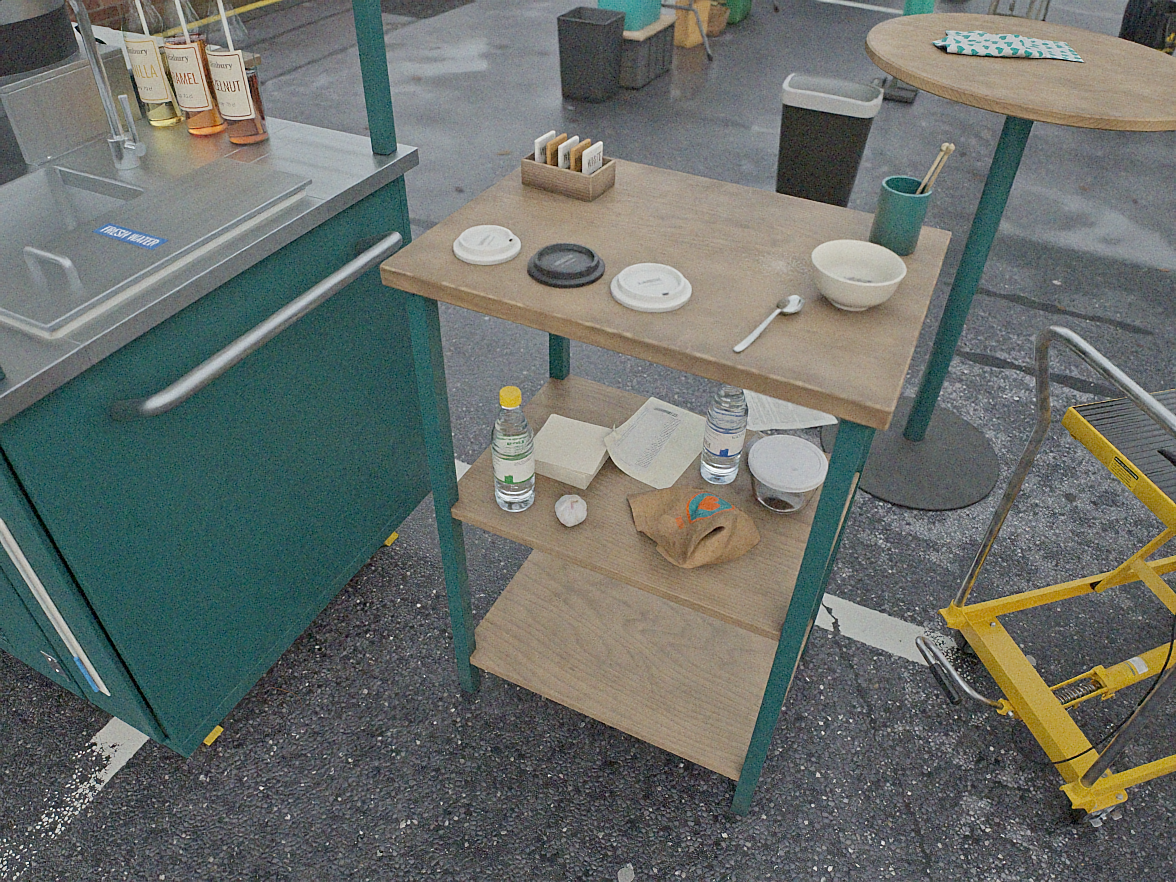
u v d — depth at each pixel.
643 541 1.287
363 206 1.374
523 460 1.261
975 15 1.846
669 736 1.476
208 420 1.205
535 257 1.038
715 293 1.014
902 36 1.675
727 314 0.978
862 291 0.947
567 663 1.588
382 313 1.515
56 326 0.956
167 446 1.148
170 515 1.191
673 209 1.189
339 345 1.430
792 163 3.229
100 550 1.093
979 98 1.409
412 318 1.109
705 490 1.333
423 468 1.825
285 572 1.483
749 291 1.020
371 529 1.705
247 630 1.432
